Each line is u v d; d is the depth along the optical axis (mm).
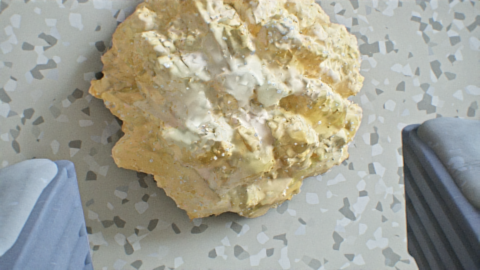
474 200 105
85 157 206
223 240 210
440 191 113
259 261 212
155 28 197
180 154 187
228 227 211
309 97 189
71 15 206
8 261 104
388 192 217
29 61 204
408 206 133
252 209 203
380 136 217
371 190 216
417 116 219
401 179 218
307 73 193
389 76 218
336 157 202
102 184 206
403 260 217
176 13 199
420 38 219
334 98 192
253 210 203
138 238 207
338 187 215
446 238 112
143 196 208
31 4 204
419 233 126
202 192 195
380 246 217
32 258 108
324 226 214
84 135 206
